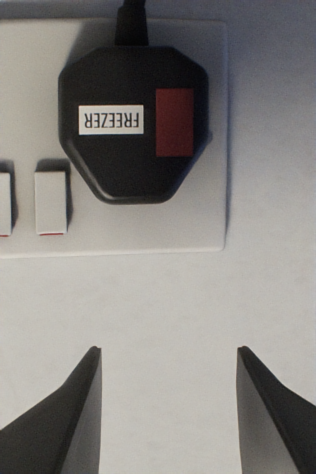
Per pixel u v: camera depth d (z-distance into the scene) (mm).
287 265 277
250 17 251
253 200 269
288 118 263
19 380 272
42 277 264
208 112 227
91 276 267
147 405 283
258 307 280
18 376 272
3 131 239
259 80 258
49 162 244
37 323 268
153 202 230
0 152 241
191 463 293
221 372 284
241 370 177
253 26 252
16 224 248
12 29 231
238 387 183
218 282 275
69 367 274
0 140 240
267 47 255
